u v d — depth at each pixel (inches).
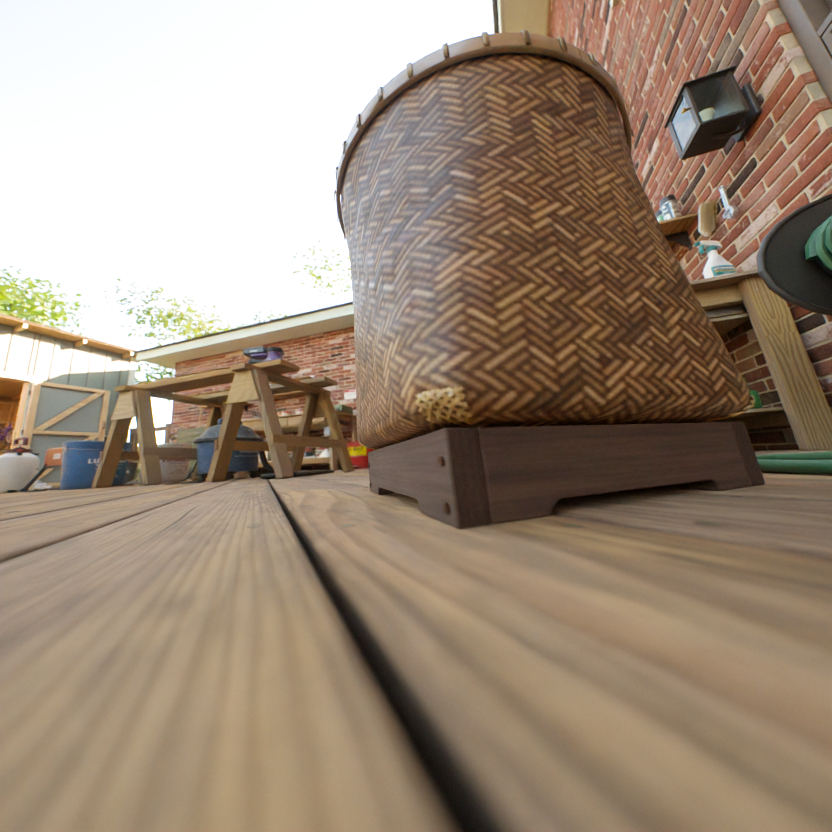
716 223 51.99
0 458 77.60
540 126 9.79
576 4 92.30
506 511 7.05
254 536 7.25
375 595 3.53
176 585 4.31
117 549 6.78
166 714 1.98
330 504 12.45
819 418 38.18
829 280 23.73
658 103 62.51
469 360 7.05
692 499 8.63
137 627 3.16
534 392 7.36
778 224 25.26
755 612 2.71
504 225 8.46
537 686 2.00
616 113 11.66
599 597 3.16
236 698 2.08
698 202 55.96
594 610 2.91
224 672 2.36
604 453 8.47
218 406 89.41
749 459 10.61
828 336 37.83
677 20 53.47
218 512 12.21
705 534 5.25
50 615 3.59
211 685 2.22
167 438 179.16
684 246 62.09
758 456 19.43
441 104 10.16
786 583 3.23
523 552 4.79
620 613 2.83
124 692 2.21
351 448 130.45
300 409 152.97
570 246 8.88
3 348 159.72
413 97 10.69
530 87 9.97
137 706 2.06
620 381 8.37
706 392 9.61
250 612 3.33
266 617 3.19
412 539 6.00
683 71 54.08
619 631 2.55
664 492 10.19
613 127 11.24
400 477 10.99
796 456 19.17
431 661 2.31
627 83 72.62
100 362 197.05
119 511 14.82
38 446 163.41
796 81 36.40
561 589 3.40
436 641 2.56
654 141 66.05
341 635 2.78
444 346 7.23
